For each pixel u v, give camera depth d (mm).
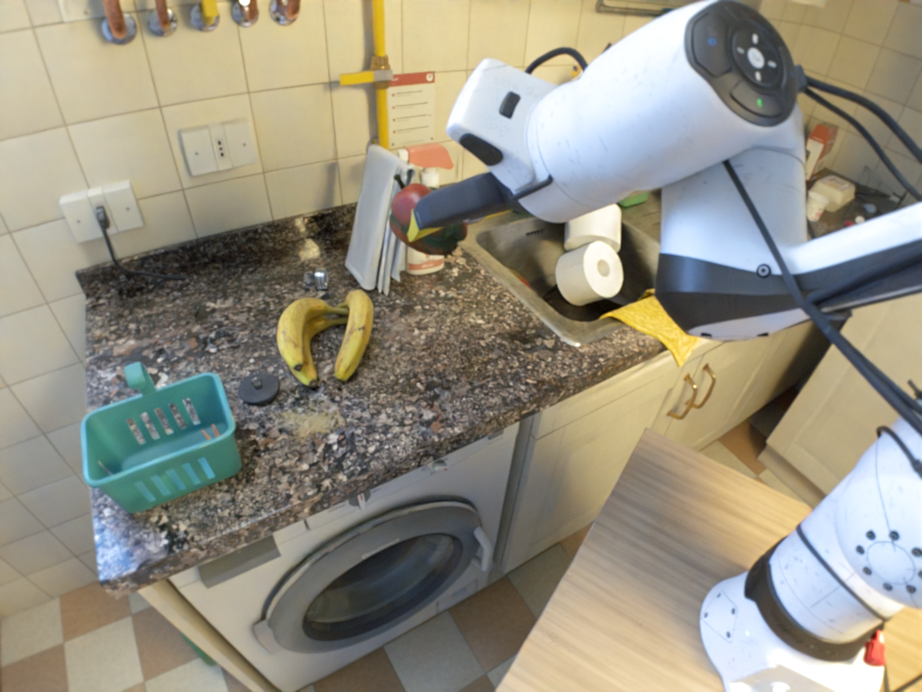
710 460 712
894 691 459
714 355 1163
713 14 213
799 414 1512
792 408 1528
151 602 601
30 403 900
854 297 244
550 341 825
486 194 392
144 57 690
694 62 214
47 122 663
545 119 305
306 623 861
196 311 826
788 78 224
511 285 933
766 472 1745
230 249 947
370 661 1218
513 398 724
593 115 265
